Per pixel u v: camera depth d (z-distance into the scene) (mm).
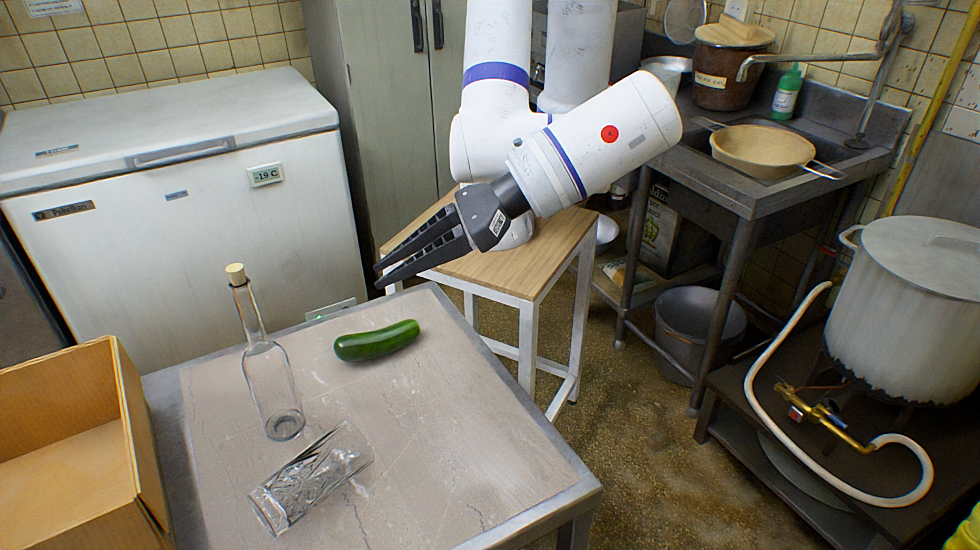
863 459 1415
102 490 791
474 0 857
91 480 804
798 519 1571
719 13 1938
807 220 1603
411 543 724
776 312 2092
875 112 1563
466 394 920
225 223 1781
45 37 1858
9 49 1830
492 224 689
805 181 1427
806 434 1478
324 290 2077
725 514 1588
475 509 760
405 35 1906
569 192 691
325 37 1976
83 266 1648
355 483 795
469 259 1352
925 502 1319
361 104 1954
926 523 1279
